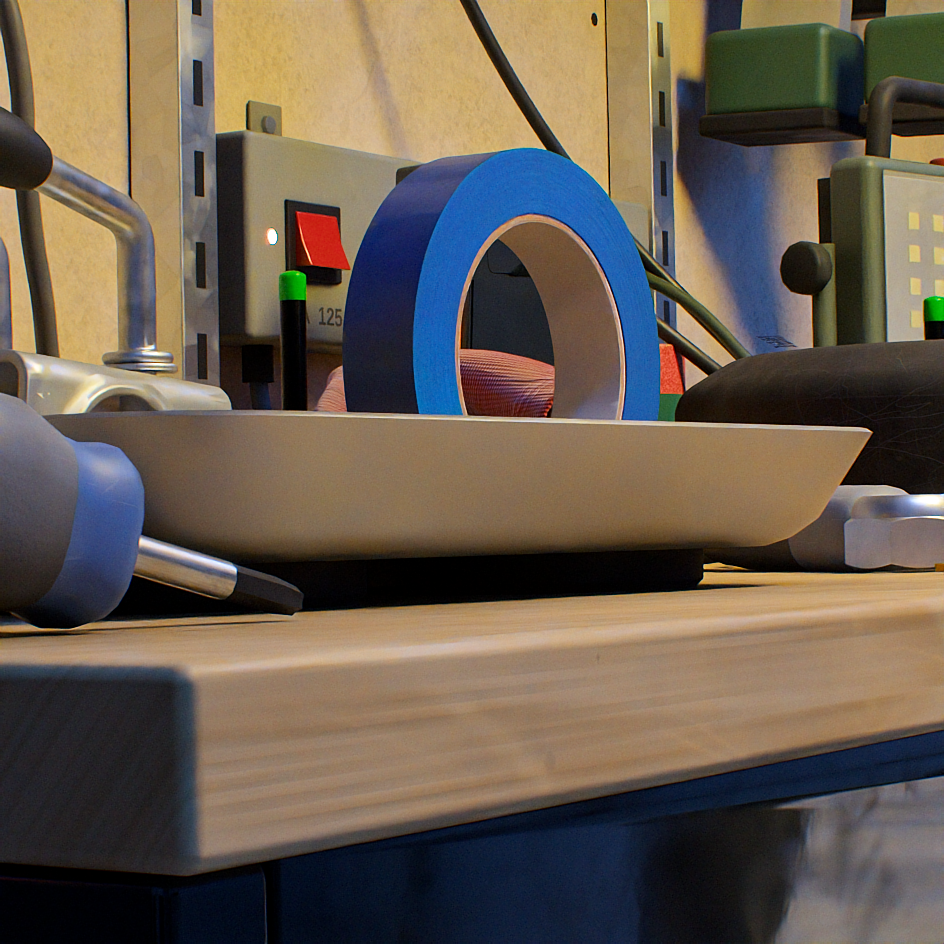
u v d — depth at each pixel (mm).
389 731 342
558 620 415
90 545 392
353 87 1276
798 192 1686
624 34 1475
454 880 368
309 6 1247
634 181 1471
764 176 1645
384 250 715
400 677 345
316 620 438
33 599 389
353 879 348
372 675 339
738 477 573
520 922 382
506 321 1108
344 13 1271
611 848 405
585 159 1460
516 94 1271
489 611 467
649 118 1466
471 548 519
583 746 383
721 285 1592
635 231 1431
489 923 375
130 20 1133
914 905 500
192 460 456
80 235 1106
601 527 544
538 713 373
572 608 474
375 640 355
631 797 410
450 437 494
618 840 406
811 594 529
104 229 1119
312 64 1248
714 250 1586
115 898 318
